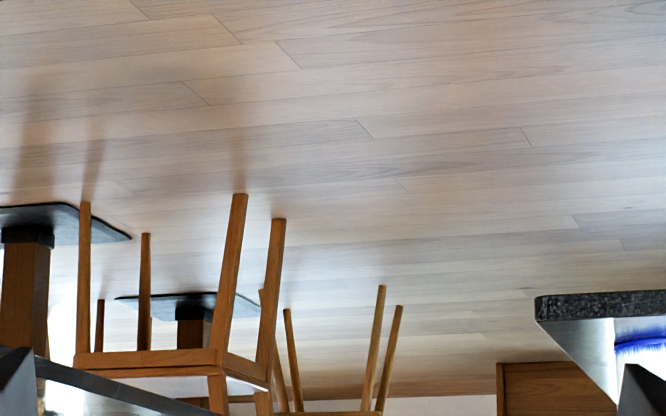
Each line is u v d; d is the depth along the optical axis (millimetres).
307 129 3307
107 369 3777
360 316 5494
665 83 3001
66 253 4512
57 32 2747
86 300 3855
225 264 3785
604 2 2596
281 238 4065
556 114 3197
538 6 2615
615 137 3353
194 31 2739
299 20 2684
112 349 6253
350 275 4798
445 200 3890
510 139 3372
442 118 3227
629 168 3594
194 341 5218
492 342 6036
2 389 165
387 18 2673
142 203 3935
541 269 4697
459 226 4161
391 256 4529
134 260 4601
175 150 3468
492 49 2821
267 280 4050
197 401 5162
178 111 3189
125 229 4214
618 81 2991
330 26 2711
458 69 2928
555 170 3613
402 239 4315
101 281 4909
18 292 4077
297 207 3967
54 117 3234
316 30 2731
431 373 6872
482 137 3358
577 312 1257
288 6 2621
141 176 3683
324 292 5067
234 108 3168
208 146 3436
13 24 2710
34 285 4077
